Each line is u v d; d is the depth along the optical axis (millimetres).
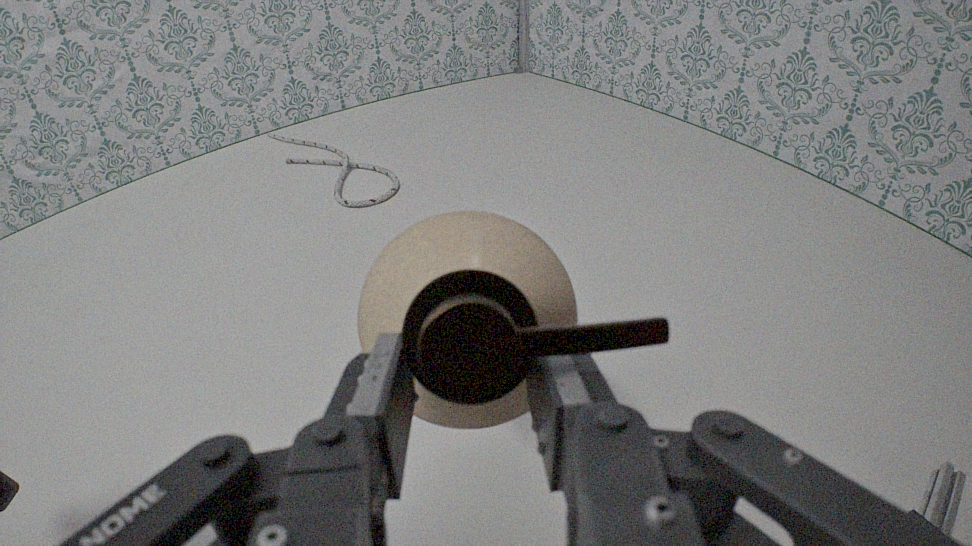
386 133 777
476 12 970
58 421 292
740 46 628
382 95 963
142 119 680
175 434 291
